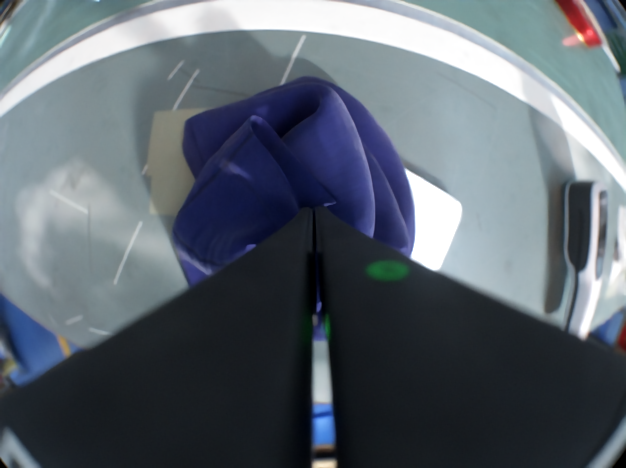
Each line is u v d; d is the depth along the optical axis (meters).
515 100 0.165
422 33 0.154
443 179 0.172
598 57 0.151
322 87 0.111
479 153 0.171
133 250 0.168
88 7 0.121
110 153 0.156
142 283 0.172
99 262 0.168
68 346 0.968
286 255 0.053
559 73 0.164
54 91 0.136
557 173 0.177
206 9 0.142
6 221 0.150
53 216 0.158
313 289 0.061
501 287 0.190
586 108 0.172
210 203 0.135
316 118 0.110
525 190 0.178
